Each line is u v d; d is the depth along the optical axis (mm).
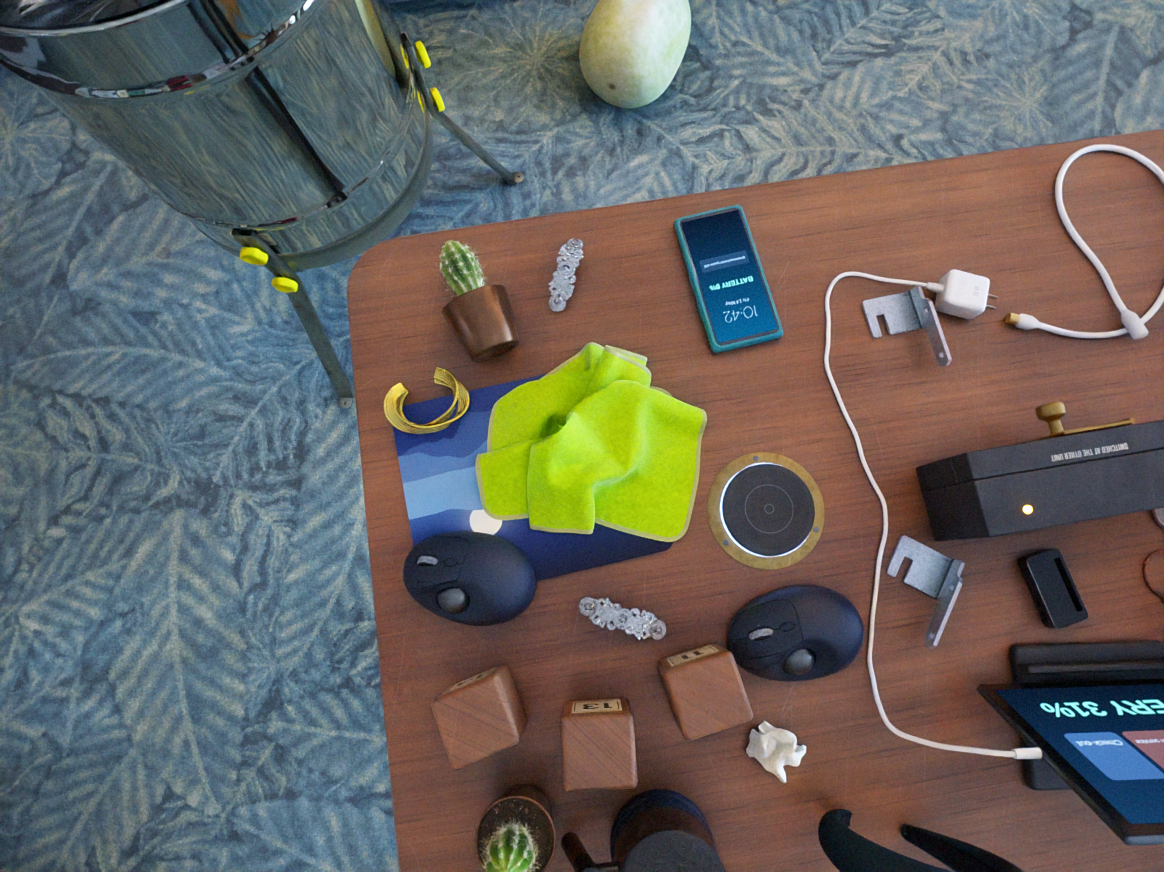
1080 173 722
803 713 607
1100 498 555
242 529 1539
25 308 1658
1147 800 446
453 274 642
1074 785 466
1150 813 435
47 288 1669
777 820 589
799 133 1749
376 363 680
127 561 1525
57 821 1409
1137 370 674
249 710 1456
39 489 1561
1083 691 571
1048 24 1820
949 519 606
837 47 1805
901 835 585
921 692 610
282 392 1608
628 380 644
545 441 598
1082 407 666
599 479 609
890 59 1797
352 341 685
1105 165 724
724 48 1806
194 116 838
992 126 1752
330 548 1529
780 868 580
